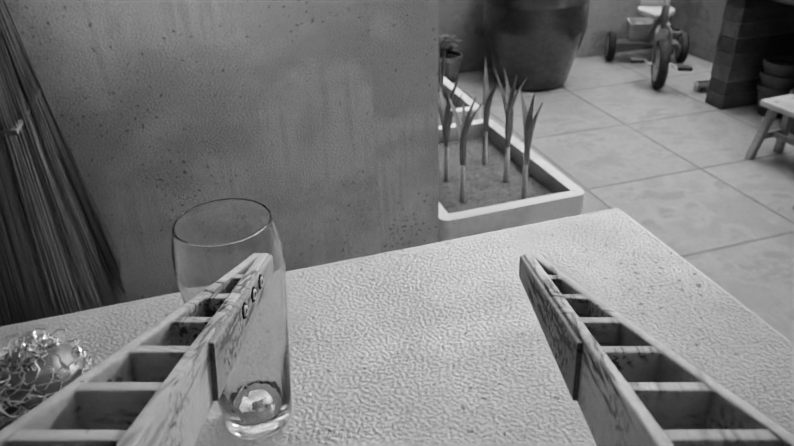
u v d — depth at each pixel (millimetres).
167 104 866
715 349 487
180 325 125
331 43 894
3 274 566
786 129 2614
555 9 3125
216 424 437
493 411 440
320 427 432
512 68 3347
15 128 537
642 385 101
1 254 561
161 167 903
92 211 760
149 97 855
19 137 541
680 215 2270
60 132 671
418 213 1068
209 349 118
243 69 875
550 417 434
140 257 955
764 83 2972
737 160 2638
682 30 3952
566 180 1362
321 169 978
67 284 593
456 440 420
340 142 967
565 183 1350
